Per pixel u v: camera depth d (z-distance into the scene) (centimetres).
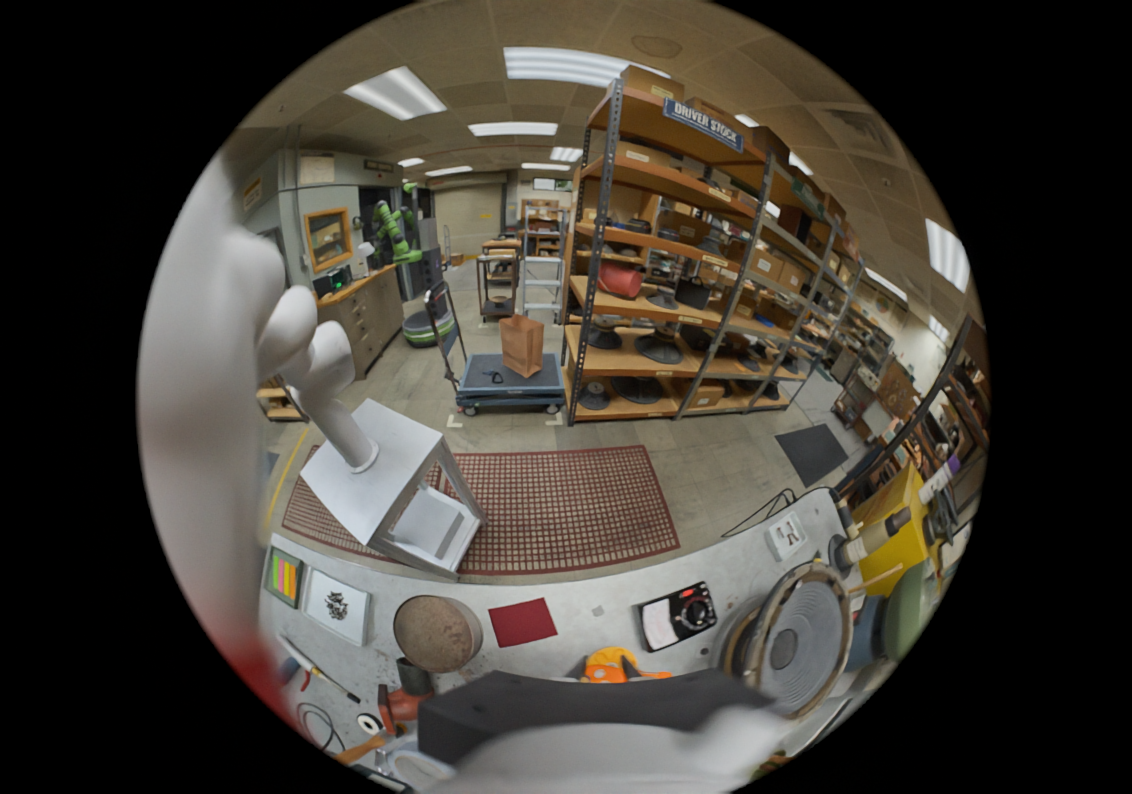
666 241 90.8
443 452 64.9
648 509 130.2
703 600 25.8
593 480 143.2
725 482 144.7
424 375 202.8
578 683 7.1
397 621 17.8
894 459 50.2
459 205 496.7
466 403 157.8
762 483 142.9
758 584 27.9
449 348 141.2
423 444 59.5
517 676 7.6
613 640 24.0
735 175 93.5
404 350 232.2
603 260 275.4
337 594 19.9
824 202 63.5
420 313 246.5
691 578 31.3
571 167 402.9
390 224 139.8
